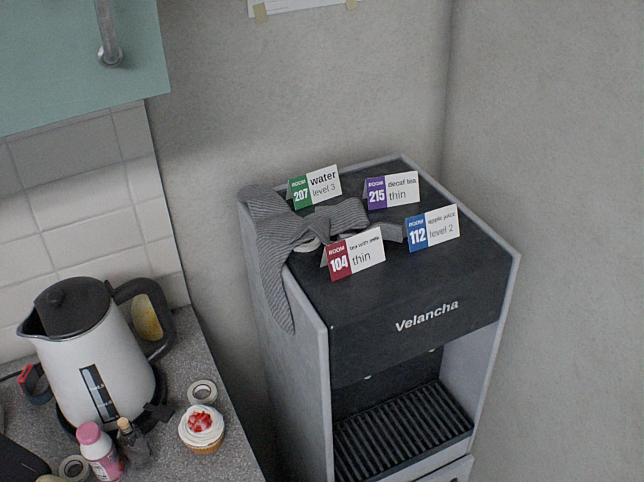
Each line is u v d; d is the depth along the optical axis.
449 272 0.757
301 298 0.731
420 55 0.959
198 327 0.985
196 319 1.000
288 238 0.800
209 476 0.752
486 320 0.833
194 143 0.872
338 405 1.014
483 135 0.963
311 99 0.918
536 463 1.077
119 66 0.440
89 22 0.410
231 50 0.814
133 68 0.446
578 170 0.775
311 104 0.923
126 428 0.711
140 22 0.428
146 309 0.906
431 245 0.804
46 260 0.855
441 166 1.121
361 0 0.853
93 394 0.734
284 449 1.260
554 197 0.840
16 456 0.665
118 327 0.744
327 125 0.959
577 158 0.770
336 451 0.987
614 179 0.715
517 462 1.146
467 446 1.078
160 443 0.796
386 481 1.002
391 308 0.717
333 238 0.827
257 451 1.404
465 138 1.016
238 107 0.871
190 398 0.852
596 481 0.904
